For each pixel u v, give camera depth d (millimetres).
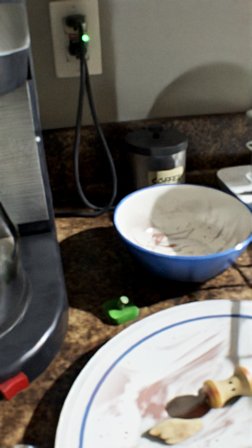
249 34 535
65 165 576
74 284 394
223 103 591
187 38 526
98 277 403
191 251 424
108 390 262
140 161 495
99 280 398
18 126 337
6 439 240
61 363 304
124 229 409
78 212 517
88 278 402
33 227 398
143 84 553
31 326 287
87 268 417
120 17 494
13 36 184
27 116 334
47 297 317
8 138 341
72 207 544
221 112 599
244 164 634
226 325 311
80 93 430
